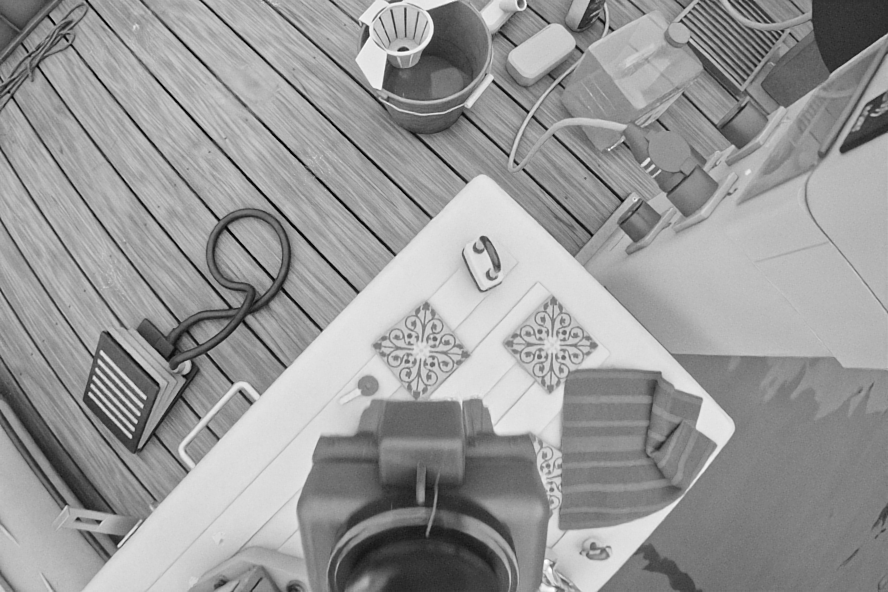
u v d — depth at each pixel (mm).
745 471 1625
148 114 1253
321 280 1212
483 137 1273
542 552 181
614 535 622
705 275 600
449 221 669
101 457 1133
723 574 1573
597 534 619
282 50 1288
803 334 509
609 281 897
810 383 1674
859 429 1657
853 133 339
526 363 638
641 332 661
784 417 1654
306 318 1200
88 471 1126
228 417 1162
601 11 1337
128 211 1218
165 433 1150
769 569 1577
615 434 628
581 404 633
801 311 483
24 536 833
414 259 661
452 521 160
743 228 469
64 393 1149
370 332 647
